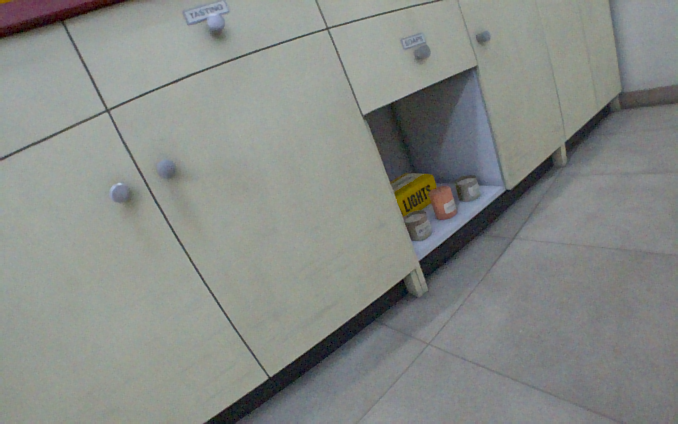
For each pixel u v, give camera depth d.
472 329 0.697
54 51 0.420
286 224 0.646
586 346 0.532
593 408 0.436
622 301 0.576
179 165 0.537
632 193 0.860
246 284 0.619
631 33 1.305
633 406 0.412
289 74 0.613
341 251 0.715
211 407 0.606
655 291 0.558
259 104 0.592
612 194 0.902
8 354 0.429
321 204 0.679
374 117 1.234
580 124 1.219
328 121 0.665
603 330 0.543
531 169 1.051
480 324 0.700
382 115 1.250
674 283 0.552
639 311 0.539
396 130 1.291
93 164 0.469
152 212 0.523
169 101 0.515
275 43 0.592
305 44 0.621
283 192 0.636
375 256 0.762
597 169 1.070
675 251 0.615
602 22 1.276
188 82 0.526
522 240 0.906
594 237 0.777
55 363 0.463
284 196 0.638
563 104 1.132
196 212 0.560
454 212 0.961
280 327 0.663
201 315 0.581
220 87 0.554
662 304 0.528
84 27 0.435
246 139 0.589
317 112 0.651
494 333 0.660
